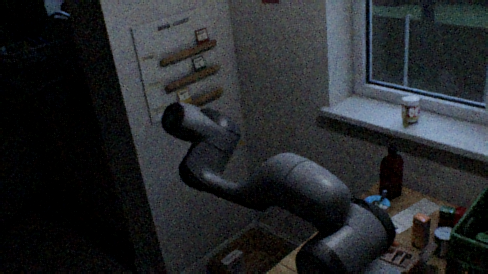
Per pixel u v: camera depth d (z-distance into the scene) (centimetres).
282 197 92.4
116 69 190.5
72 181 305.7
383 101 203.3
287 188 91.2
